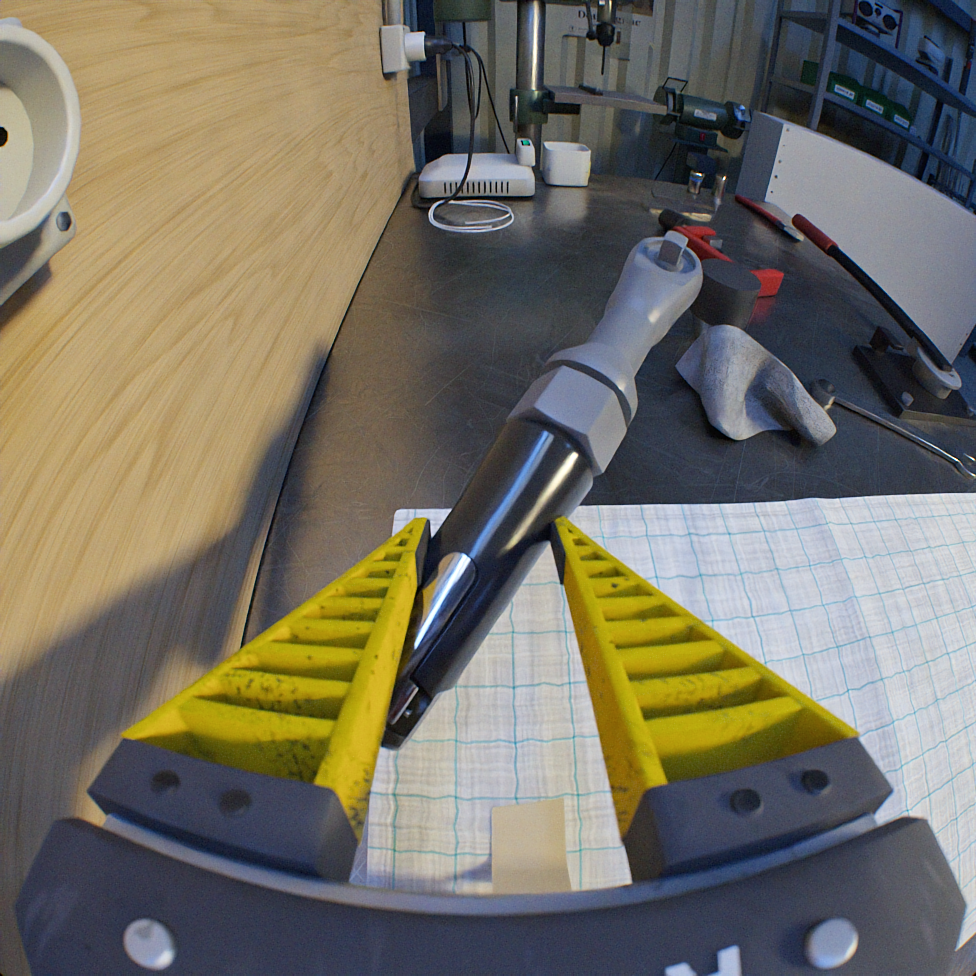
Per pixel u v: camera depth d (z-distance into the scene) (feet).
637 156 6.073
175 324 0.574
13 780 0.217
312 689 0.224
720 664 0.255
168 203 0.498
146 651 0.497
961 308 3.136
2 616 0.265
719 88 4.862
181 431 0.614
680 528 0.931
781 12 3.251
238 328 0.772
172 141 0.461
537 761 0.661
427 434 1.103
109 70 0.279
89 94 0.269
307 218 1.040
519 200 2.151
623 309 0.589
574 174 2.272
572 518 0.951
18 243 0.197
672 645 0.260
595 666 0.272
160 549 0.557
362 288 1.559
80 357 0.387
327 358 1.301
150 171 0.436
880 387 1.253
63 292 0.340
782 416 1.147
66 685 0.337
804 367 1.306
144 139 0.400
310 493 0.998
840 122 4.750
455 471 1.033
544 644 0.788
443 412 1.149
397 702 0.379
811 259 1.941
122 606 0.462
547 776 0.644
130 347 0.478
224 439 0.747
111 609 0.439
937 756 0.542
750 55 4.271
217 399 0.718
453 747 0.677
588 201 2.174
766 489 0.996
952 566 0.821
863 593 0.801
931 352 1.200
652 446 1.078
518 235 1.838
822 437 1.023
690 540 0.913
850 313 1.594
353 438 1.099
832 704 0.669
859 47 3.074
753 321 1.462
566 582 0.392
